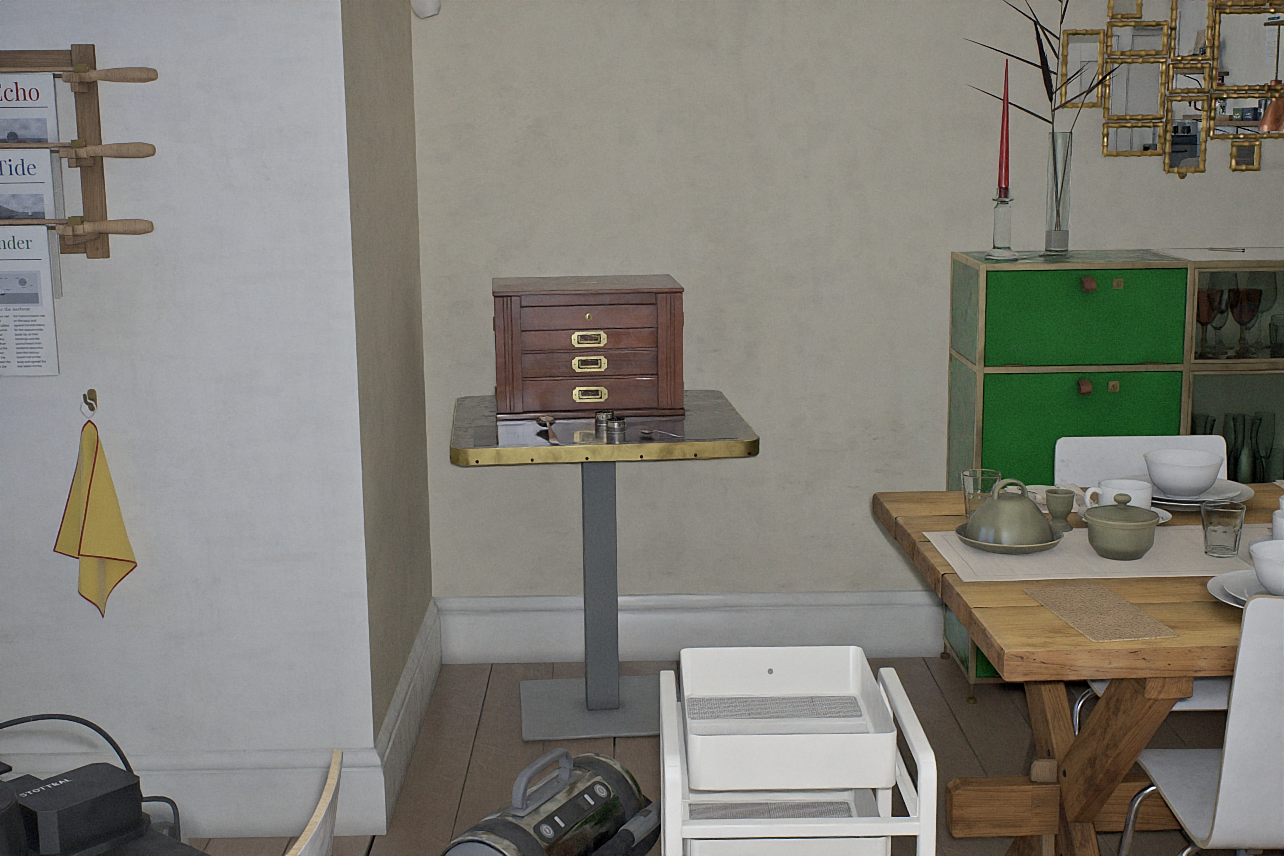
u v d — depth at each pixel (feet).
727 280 14.365
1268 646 7.382
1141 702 7.849
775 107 14.096
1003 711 13.580
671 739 6.655
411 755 12.764
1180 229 14.317
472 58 14.001
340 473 11.015
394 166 12.799
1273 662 7.406
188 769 11.340
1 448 10.964
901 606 14.862
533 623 14.848
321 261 10.754
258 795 11.352
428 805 11.889
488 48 13.987
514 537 14.774
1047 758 9.409
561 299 13.095
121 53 10.501
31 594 11.151
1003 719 13.404
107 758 11.343
